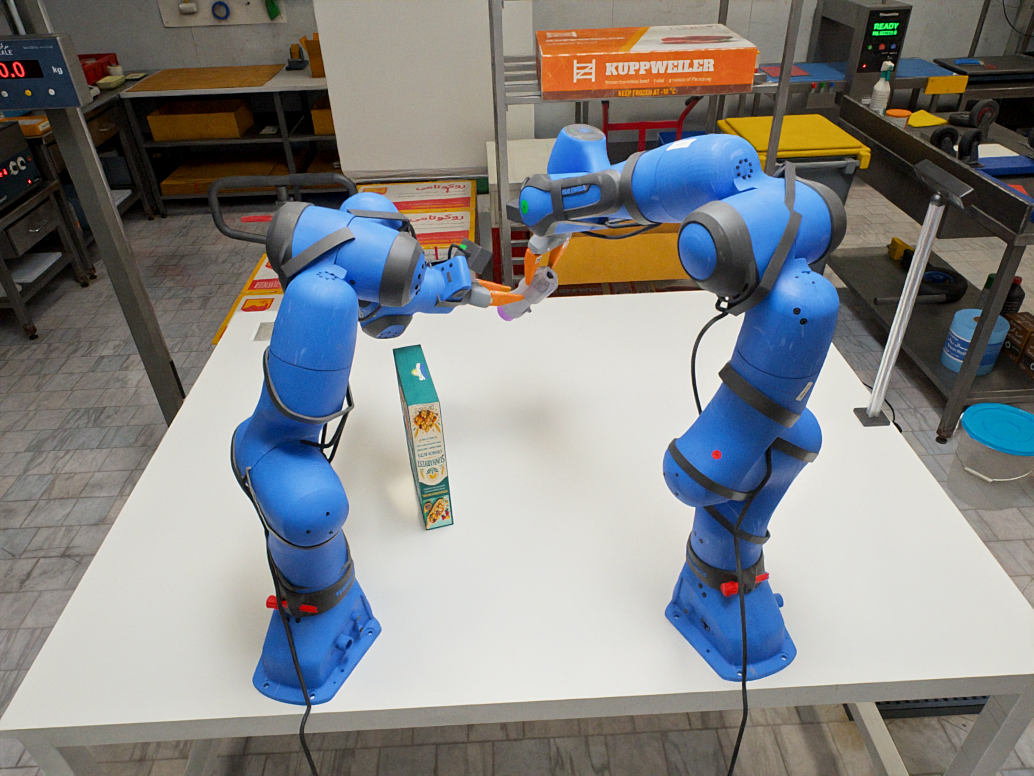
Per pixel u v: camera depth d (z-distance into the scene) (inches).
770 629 44.21
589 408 67.50
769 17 206.47
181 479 61.08
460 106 136.91
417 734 77.19
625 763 73.97
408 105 136.66
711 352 74.77
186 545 54.87
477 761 74.61
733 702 45.25
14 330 152.58
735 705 45.45
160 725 43.50
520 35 130.09
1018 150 119.07
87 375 137.30
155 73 202.36
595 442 63.40
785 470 40.65
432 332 79.88
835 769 72.83
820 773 72.55
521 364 74.02
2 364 141.52
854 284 139.40
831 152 118.83
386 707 43.53
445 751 75.58
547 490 58.59
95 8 198.43
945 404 121.65
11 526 104.76
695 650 46.07
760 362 35.04
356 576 51.88
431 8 127.40
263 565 53.00
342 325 36.61
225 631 48.37
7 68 71.90
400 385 53.07
